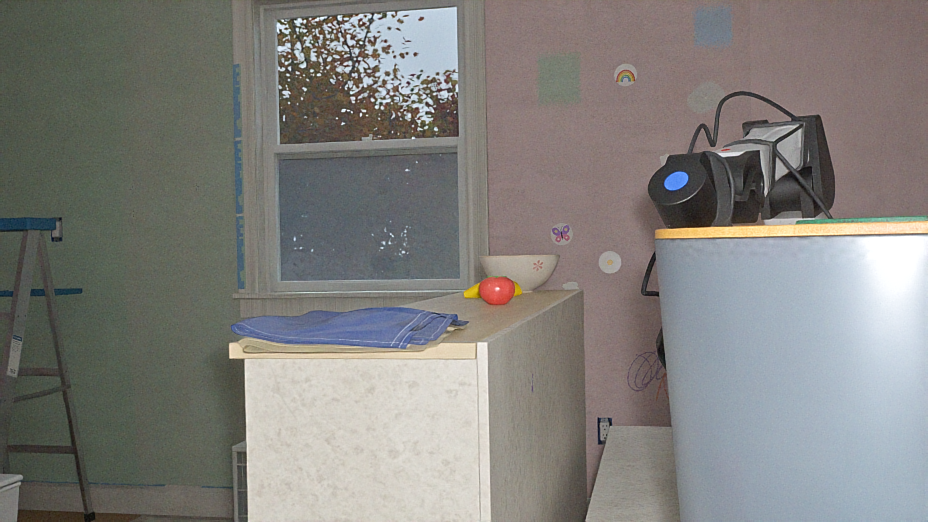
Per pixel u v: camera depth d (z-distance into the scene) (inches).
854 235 15.70
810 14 132.91
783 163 42.74
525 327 34.61
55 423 157.82
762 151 39.53
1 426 128.80
